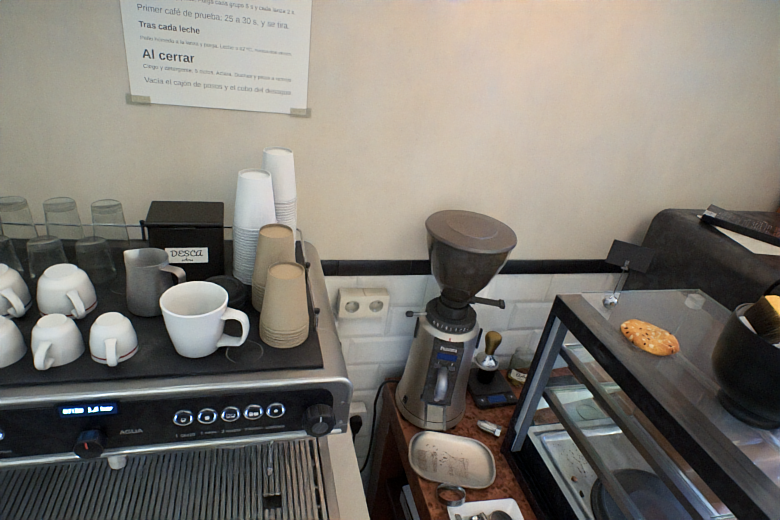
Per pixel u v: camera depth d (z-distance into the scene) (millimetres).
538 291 1447
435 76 1053
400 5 966
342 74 1006
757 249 1130
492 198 1245
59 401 634
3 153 935
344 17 954
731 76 1228
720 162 1361
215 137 1011
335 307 1306
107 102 932
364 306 1272
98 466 889
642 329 900
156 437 707
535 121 1164
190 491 871
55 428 657
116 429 682
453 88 1076
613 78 1154
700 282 1184
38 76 885
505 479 1176
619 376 840
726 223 1213
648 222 1411
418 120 1094
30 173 963
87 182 997
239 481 934
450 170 1177
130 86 925
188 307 747
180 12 884
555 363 1106
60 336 659
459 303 1156
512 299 1439
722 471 657
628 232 1413
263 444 978
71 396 636
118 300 813
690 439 704
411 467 1158
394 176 1150
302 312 754
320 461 974
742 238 1182
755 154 1376
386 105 1060
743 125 1314
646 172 1318
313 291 852
